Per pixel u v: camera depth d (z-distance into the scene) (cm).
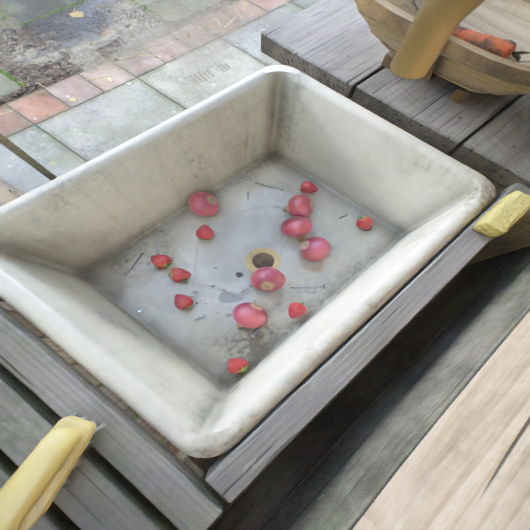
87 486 28.1
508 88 41.1
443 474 23.7
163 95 155.5
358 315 35.4
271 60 169.4
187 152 49.7
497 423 24.0
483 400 27.0
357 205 66.4
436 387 33.6
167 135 43.7
